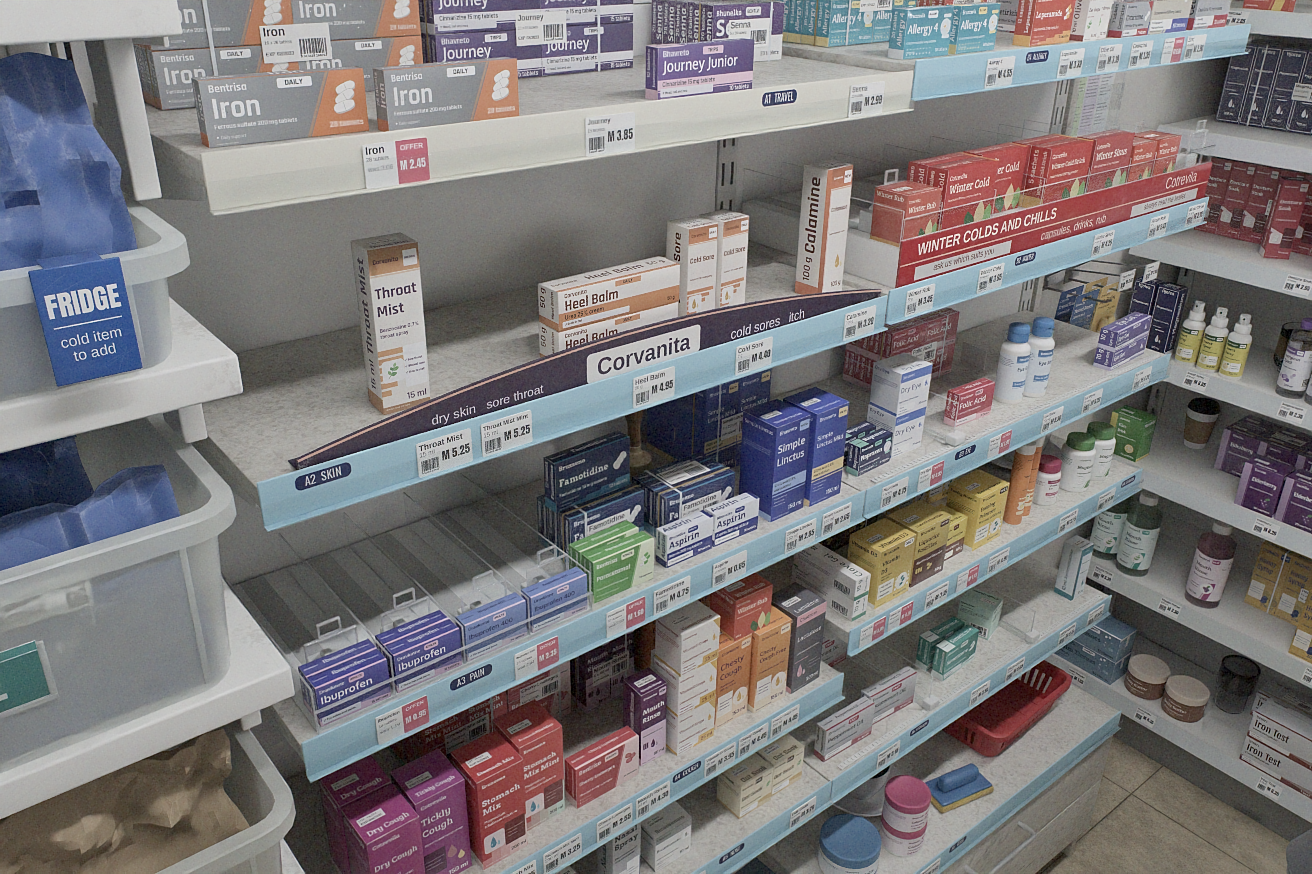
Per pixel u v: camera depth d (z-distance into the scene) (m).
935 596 1.561
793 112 1.036
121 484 0.712
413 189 1.124
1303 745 2.198
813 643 1.433
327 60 0.936
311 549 1.200
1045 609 1.966
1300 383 2.023
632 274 1.051
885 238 1.253
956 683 1.774
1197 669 2.592
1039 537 1.717
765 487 1.274
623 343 1.011
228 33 0.878
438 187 1.141
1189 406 2.372
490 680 1.047
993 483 1.638
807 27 1.267
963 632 1.798
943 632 1.797
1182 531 2.548
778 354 1.149
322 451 0.849
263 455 0.866
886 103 1.116
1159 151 1.541
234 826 0.844
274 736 1.258
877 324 1.242
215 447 0.888
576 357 0.980
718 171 1.384
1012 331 1.565
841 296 1.193
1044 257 1.424
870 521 1.671
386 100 0.789
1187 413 2.385
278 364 1.036
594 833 1.242
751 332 1.119
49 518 0.687
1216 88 2.221
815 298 1.166
